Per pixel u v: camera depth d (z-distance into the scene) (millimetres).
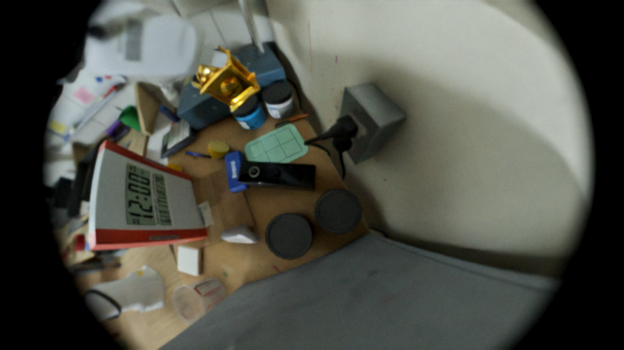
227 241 314
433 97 101
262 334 86
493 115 61
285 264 296
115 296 138
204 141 437
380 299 91
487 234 86
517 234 58
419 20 72
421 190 165
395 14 84
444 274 78
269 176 292
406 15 77
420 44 84
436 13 58
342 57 190
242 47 493
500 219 73
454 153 103
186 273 271
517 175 56
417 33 80
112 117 359
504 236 69
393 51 111
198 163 403
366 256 196
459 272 70
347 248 279
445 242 145
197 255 280
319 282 173
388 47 113
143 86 375
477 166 85
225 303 176
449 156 110
